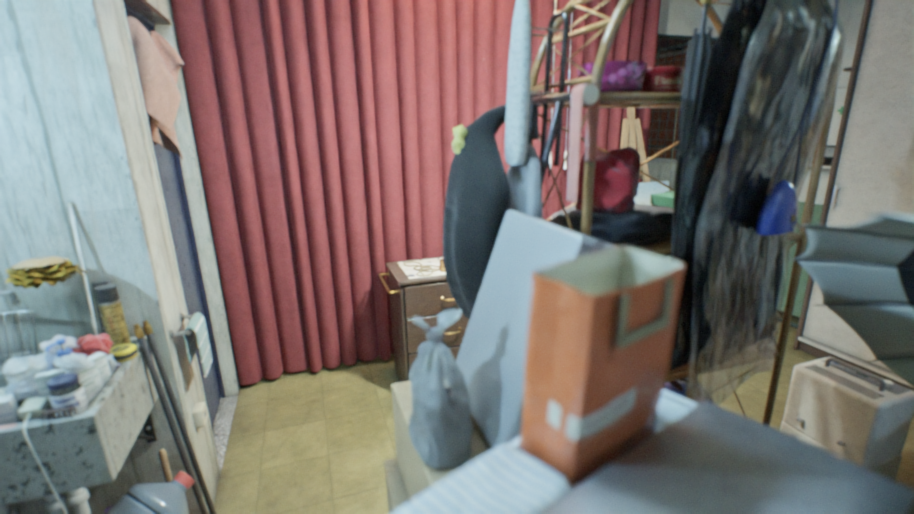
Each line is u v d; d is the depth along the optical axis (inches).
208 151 94.07
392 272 102.06
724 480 20.91
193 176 93.11
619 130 124.07
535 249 37.66
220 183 96.45
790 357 121.35
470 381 42.70
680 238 46.19
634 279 25.76
